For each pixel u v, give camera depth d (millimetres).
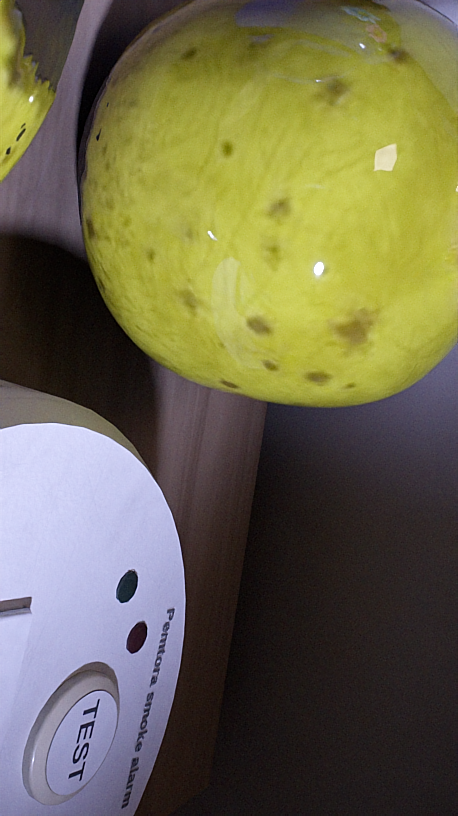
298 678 357
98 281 220
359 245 186
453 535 324
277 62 189
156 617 227
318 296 189
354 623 345
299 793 360
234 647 371
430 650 330
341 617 347
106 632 212
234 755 374
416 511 331
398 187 186
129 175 199
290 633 358
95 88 236
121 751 226
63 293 242
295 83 186
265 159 185
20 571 186
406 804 337
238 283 192
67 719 201
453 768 328
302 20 193
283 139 184
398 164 186
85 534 200
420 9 202
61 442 188
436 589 328
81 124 235
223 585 333
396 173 186
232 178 188
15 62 88
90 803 220
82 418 196
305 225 185
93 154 209
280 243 186
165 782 328
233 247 190
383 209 186
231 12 201
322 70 186
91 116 216
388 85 186
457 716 326
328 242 185
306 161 183
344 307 191
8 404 180
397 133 186
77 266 244
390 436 334
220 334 201
